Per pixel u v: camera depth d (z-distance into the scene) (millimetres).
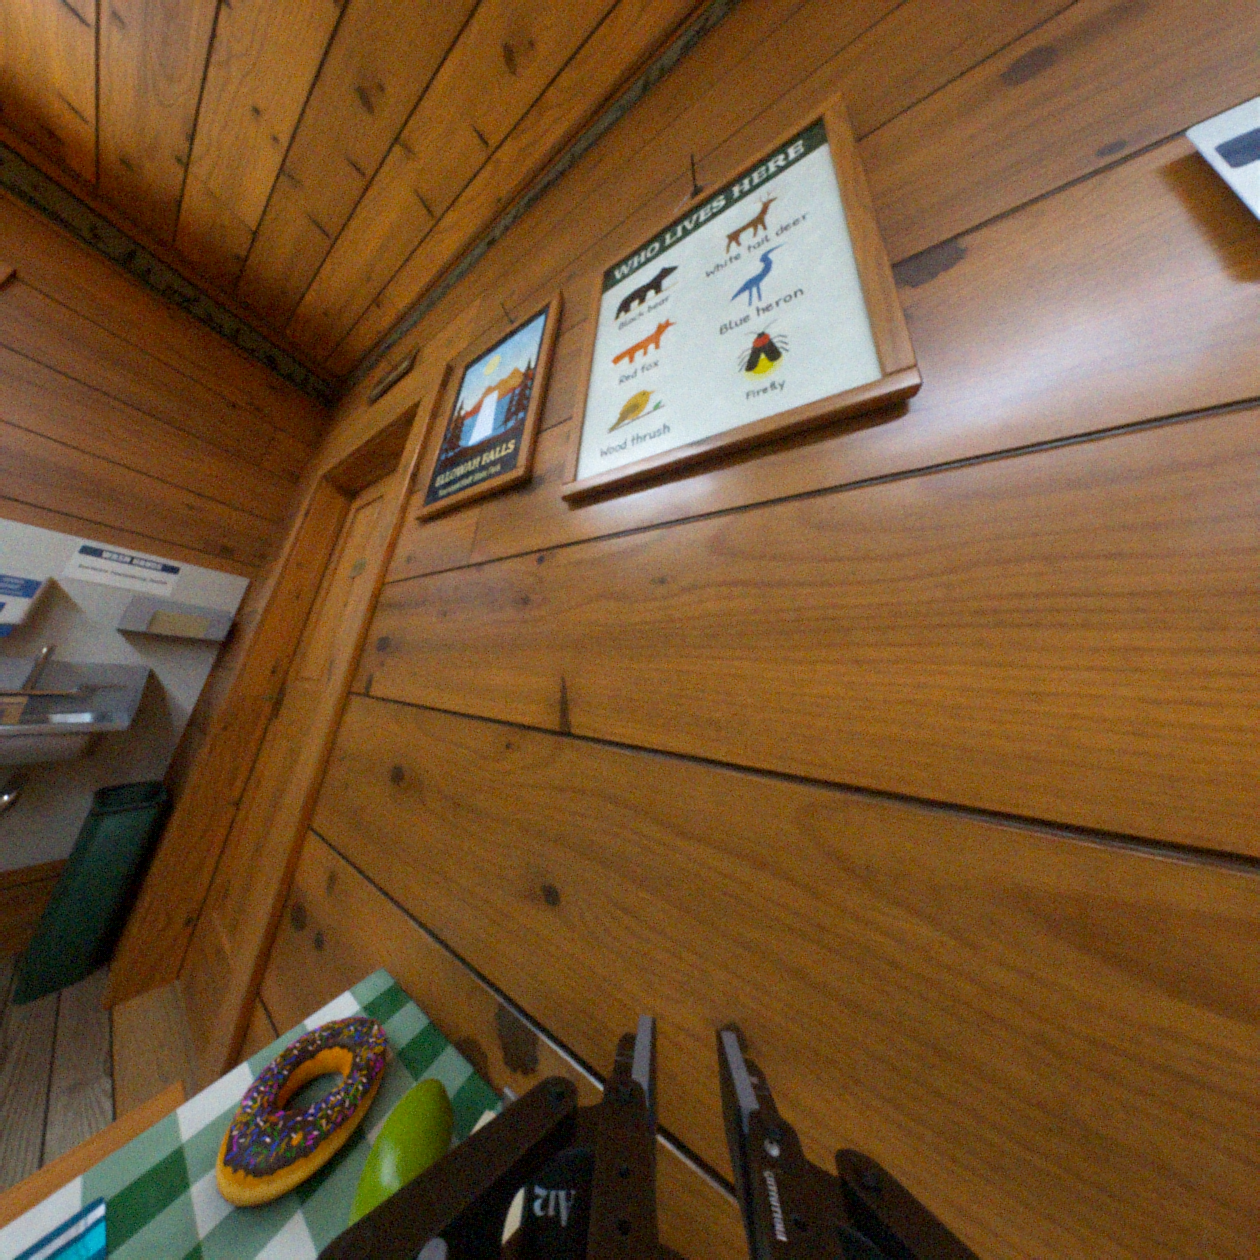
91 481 1128
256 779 1062
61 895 895
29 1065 714
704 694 284
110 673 1126
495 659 443
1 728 815
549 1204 62
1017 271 253
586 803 311
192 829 990
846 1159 64
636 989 245
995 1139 152
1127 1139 136
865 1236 55
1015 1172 146
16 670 977
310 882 521
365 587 718
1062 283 236
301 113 962
